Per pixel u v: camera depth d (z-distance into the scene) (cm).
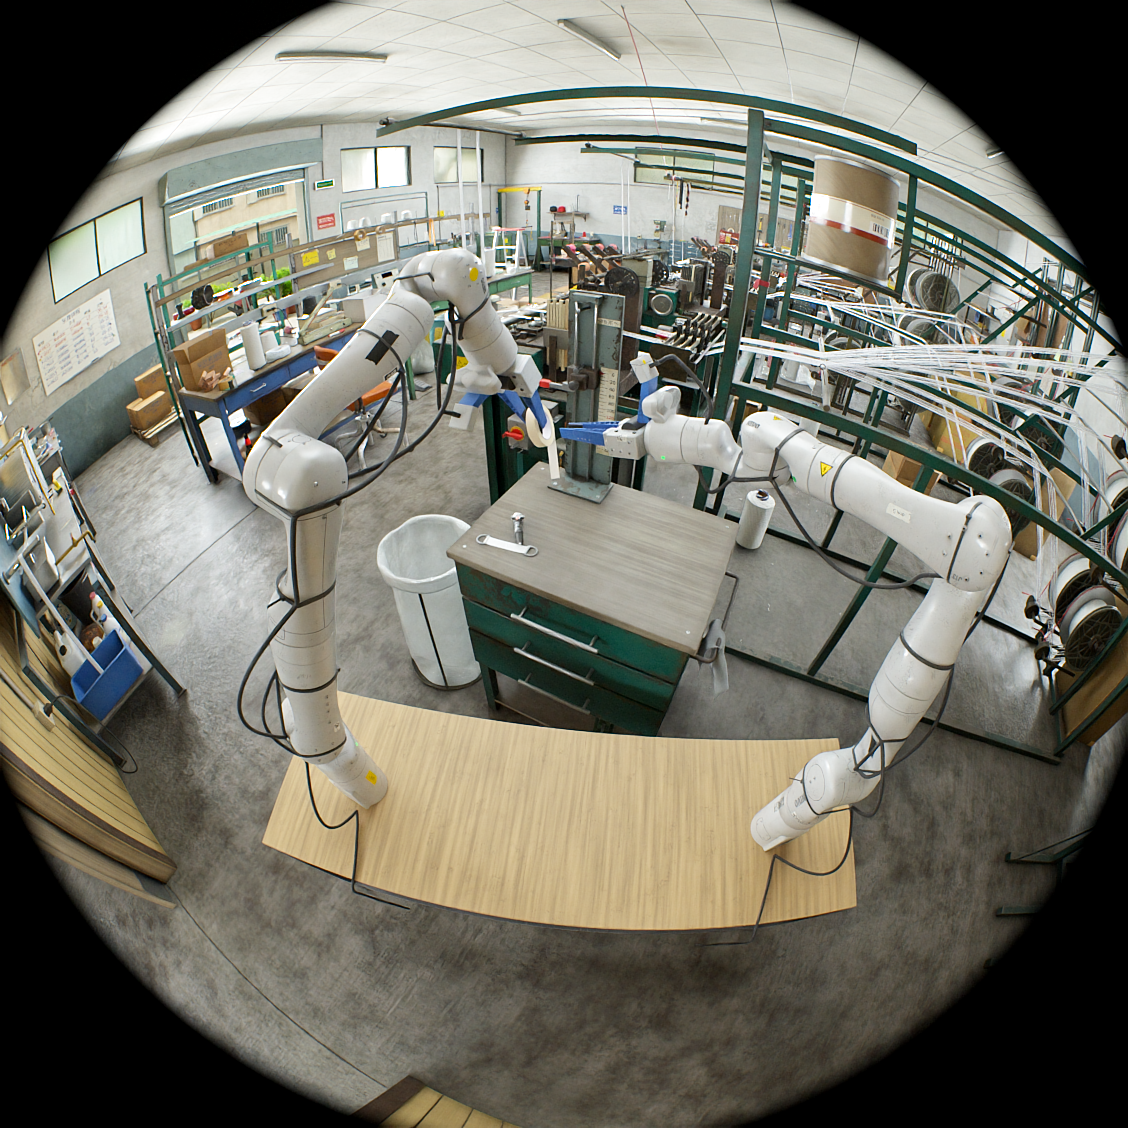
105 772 105.0
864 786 53.0
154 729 140.3
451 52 228.7
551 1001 89.3
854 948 89.0
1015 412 168.9
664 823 79.7
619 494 129.2
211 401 204.7
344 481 44.3
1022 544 232.3
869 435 107.3
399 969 93.2
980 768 128.8
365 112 388.5
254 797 129.8
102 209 185.6
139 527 244.2
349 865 70.0
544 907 67.4
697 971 94.7
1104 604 102.0
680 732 159.8
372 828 76.6
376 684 171.9
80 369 271.3
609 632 102.0
